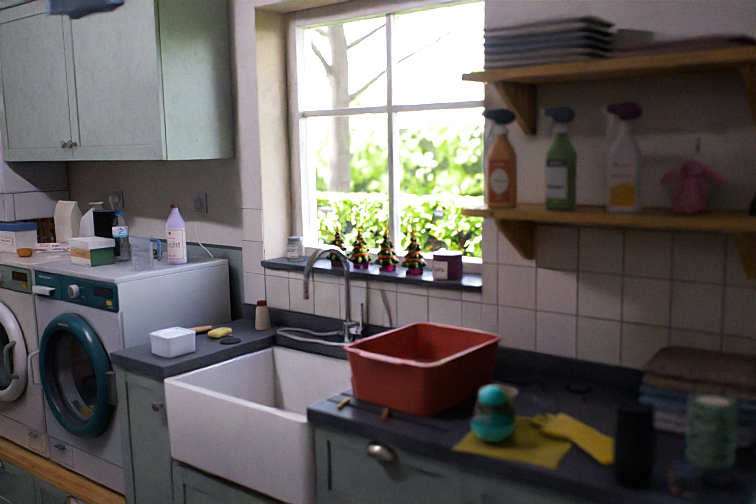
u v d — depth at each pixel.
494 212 1.991
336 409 1.972
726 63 1.652
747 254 1.725
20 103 3.327
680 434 1.744
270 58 2.903
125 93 2.822
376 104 19.011
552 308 2.197
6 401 3.284
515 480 1.617
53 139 3.190
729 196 1.863
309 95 3.003
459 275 2.442
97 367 2.681
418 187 18.443
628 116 1.779
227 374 2.583
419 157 17.244
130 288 2.666
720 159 1.865
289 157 3.025
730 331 1.896
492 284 2.314
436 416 1.908
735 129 1.835
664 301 1.990
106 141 2.942
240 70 2.907
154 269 2.792
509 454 1.661
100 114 2.944
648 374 1.796
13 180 3.563
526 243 2.168
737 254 1.862
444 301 2.436
